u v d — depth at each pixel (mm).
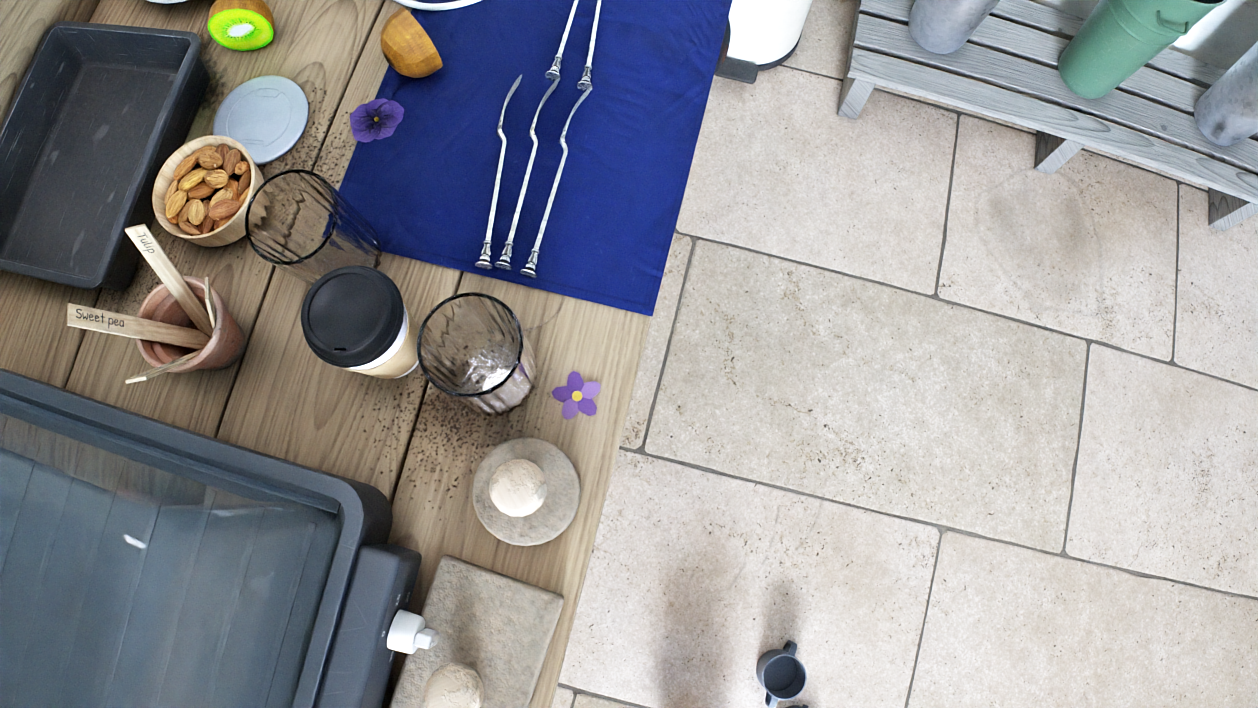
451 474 527
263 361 546
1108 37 1227
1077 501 1380
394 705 478
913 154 1542
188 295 503
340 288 448
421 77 584
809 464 1402
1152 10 1108
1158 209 1517
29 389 465
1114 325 1458
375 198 571
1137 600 1336
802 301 1471
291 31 610
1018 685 1307
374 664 441
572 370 543
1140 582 1344
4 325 554
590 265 558
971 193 1522
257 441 533
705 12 606
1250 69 1200
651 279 555
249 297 557
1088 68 1318
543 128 583
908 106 1568
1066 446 1405
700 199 1520
